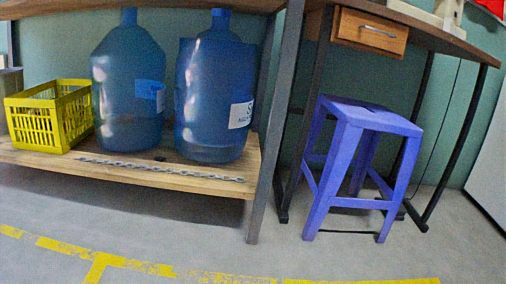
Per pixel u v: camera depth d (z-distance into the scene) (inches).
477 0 28.32
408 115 44.11
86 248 27.85
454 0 23.72
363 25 22.43
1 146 32.40
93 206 34.77
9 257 23.83
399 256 30.91
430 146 46.52
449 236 34.75
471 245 32.39
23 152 31.62
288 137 48.68
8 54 41.59
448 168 31.38
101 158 32.61
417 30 23.04
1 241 25.48
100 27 41.06
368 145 39.44
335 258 30.57
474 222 38.49
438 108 42.52
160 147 37.21
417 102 40.25
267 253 30.82
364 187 47.47
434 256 30.64
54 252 26.27
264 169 26.89
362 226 36.66
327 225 36.45
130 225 32.55
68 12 39.64
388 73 40.97
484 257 29.44
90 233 30.10
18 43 42.37
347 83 42.82
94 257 26.89
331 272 28.48
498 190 36.52
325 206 30.75
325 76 42.70
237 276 27.34
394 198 30.05
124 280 24.95
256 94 44.51
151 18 40.16
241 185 30.46
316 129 38.59
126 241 29.96
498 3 27.16
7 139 34.67
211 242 31.68
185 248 30.30
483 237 34.15
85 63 44.36
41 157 31.02
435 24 24.98
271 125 24.62
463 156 46.56
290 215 37.97
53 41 42.32
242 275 27.52
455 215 40.55
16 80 34.44
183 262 28.34
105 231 30.87
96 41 42.31
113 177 29.80
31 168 41.03
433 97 41.67
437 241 33.66
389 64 40.18
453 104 41.58
